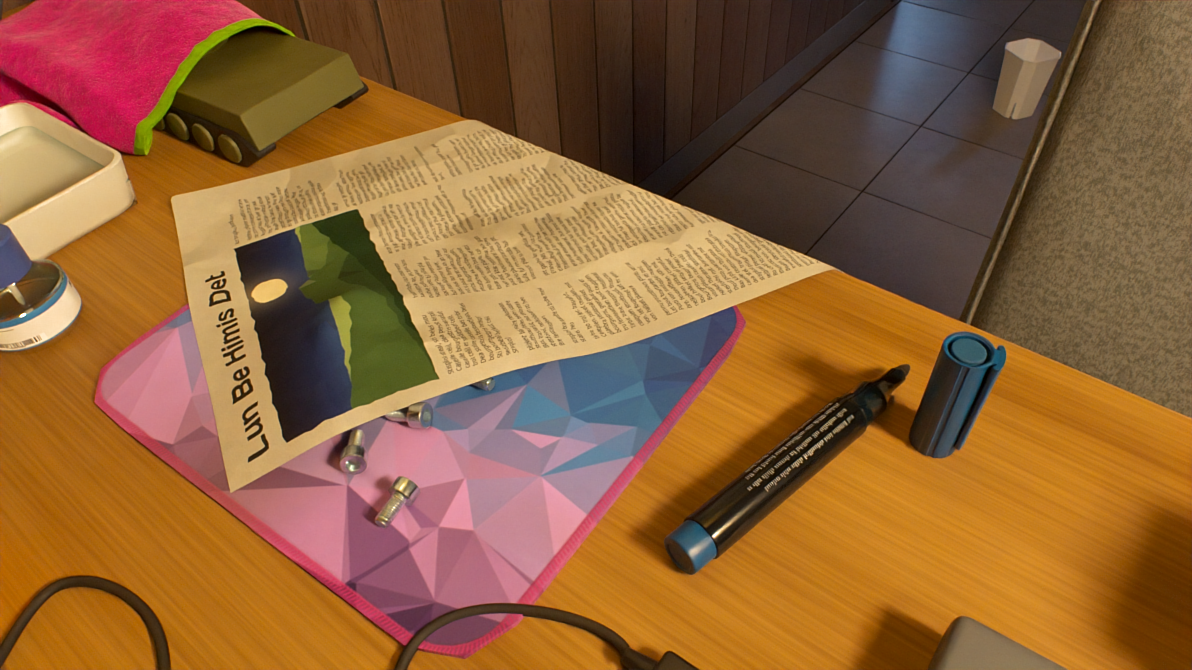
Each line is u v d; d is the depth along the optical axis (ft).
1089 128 1.623
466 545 0.917
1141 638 0.813
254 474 0.988
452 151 1.489
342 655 0.841
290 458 0.990
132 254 1.331
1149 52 1.477
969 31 6.956
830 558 0.894
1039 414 1.019
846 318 1.153
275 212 1.389
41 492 1.002
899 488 0.953
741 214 5.286
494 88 3.717
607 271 1.231
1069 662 0.800
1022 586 0.859
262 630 0.864
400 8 3.108
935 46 6.786
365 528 0.938
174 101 1.519
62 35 1.584
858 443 1.001
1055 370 1.068
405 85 3.291
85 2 1.627
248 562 0.922
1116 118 1.575
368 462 1.004
